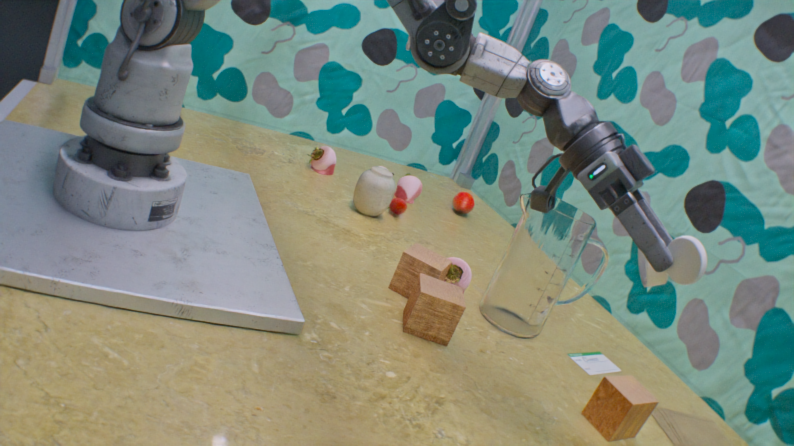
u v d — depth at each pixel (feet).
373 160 4.101
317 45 3.703
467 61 1.621
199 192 2.292
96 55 3.218
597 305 3.040
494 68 1.619
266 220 2.449
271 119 3.819
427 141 4.296
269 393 1.444
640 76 3.076
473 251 3.091
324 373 1.618
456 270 2.419
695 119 2.697
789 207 2.153
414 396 1.675
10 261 1.358
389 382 1.696
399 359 1.836
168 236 1.861
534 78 1.618
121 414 1.158
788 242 2.133
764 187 2.286
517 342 2.264
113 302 1.480
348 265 2.347
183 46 1.779
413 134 4.231
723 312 2.376
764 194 2.281
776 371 2.062
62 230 1.614
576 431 1.794
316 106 3.888
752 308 2.241
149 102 1.712
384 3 3.725
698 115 2.682
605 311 2.999
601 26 3.414
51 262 1.445
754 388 2.140
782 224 2.174
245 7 3.431
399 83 4.018
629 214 1.481
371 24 3.761
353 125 4.041
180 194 1.941
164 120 1.784
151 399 1.245
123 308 1.509
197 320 1.601
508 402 1.825
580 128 1.579
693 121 2.707
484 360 2.032
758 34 2.382
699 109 2.681
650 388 2.298
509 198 3.957
